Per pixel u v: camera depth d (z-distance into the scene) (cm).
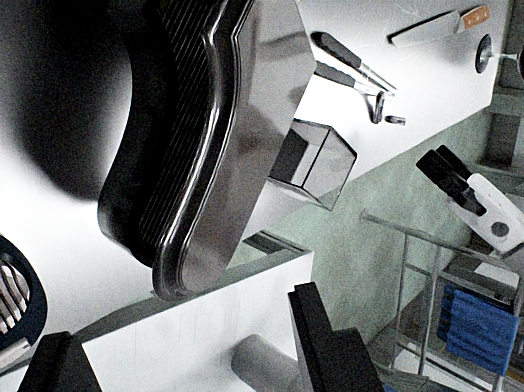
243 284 89.4
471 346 272.3
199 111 33.7
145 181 30.5
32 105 34.7
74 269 41.0
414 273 397.3
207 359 87.7
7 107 33.5
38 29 33.5
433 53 80.2
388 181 312.7
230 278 89.4
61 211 38.6
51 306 40.4
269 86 30.1
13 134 34.3
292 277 101.4
